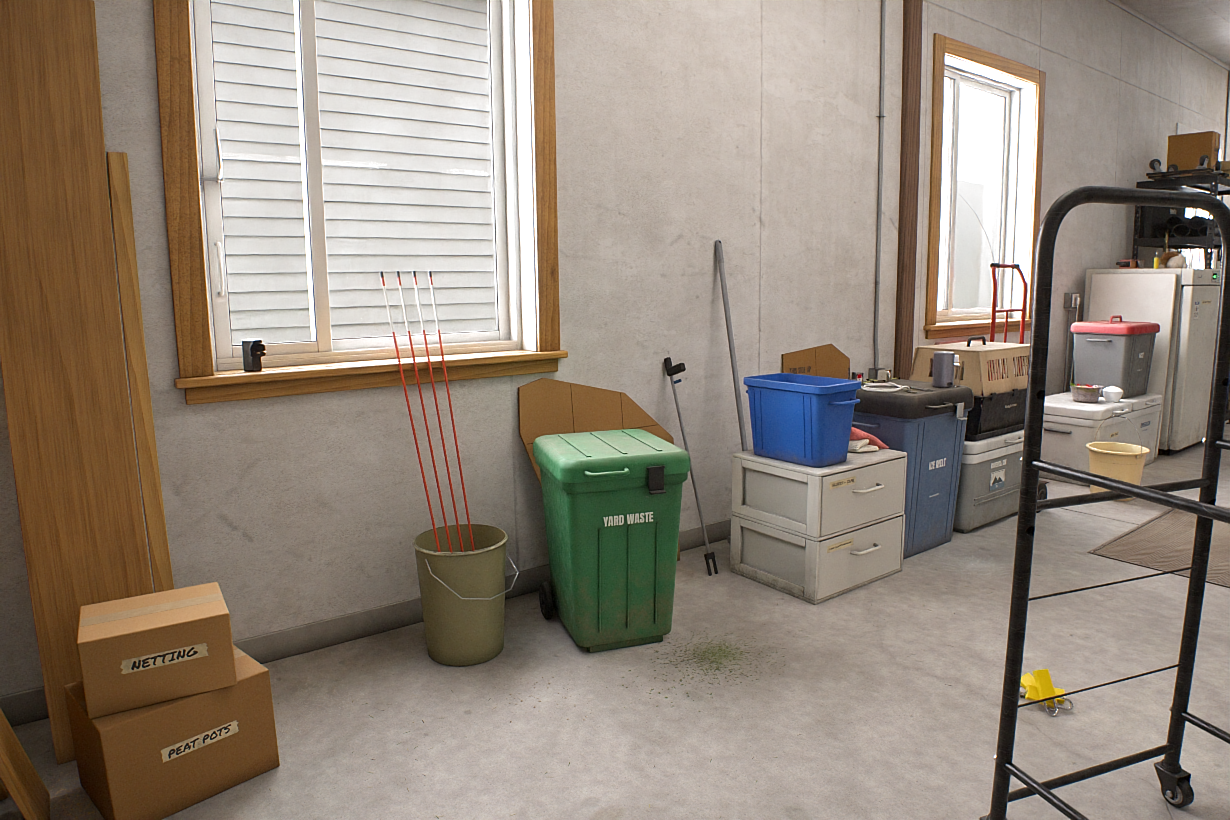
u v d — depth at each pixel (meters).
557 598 2.555
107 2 1.875
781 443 2.789
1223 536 3.248
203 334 2.091
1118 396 4.286
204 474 2.149
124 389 1.879
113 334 1.868
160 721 1.572
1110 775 1.693
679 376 3.147
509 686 2.164
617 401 2.948
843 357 3.730
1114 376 4.429
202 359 2.097
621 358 2.965
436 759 1.821
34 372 1.768
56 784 1.692
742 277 3.292
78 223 1.828
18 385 1.749
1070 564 3.006
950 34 3.996
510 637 2.471
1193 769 1.695
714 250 3.181
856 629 2.489
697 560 3.146
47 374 1.784
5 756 1.466
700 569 3.046
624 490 2.281
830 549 2.699
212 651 1.640
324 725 1.964
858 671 2.216
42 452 1.773
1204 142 5.363
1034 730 1.887
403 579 2.542
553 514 2.459
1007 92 4.666
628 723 1.972
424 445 2.533
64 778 1.715
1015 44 4.392
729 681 2.176
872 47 3.631
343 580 2.422
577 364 2.850
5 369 1.735
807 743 1.868
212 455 2.156
